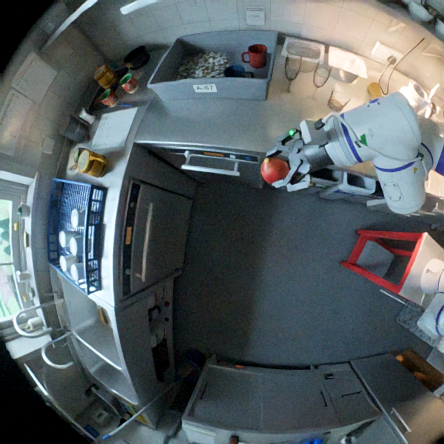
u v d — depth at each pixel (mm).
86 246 493
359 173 624
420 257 651
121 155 617
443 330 314
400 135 204
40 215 460
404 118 186
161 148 710
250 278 1445
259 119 625
